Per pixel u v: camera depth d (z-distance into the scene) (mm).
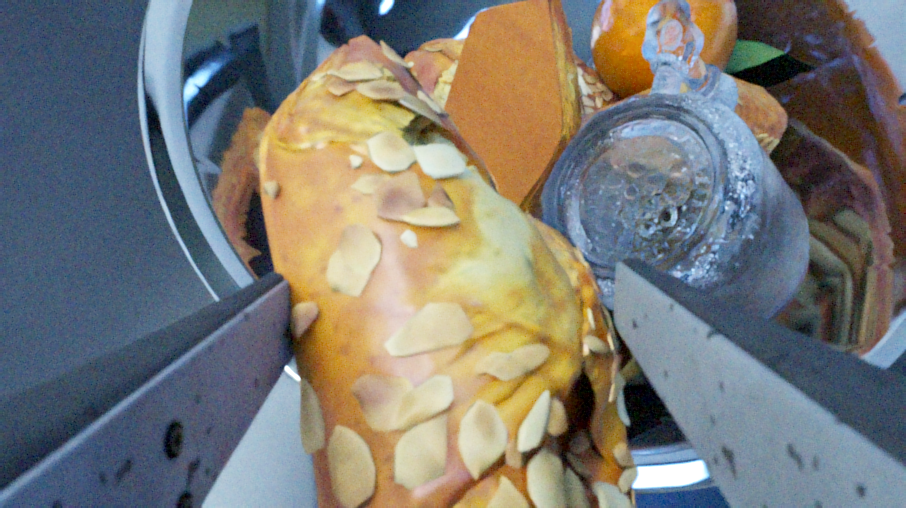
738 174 209
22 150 364
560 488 89
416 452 83
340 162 99
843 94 334
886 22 316
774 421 54
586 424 121
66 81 382
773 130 318
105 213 355
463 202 99
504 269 96
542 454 88
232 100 291
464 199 99
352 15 365
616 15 324
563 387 94
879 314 255
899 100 307
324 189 98
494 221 101
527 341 92
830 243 308
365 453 85
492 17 264
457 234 95
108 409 52
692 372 73
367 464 85
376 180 96
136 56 392
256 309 84
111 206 356
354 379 89
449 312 88
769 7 363
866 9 324
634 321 97
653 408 258
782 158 352
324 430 91
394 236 93
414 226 94
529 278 100
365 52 136
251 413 81
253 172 289
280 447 318
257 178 290
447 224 93
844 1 332
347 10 362
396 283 91
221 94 284
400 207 94
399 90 116
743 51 367
